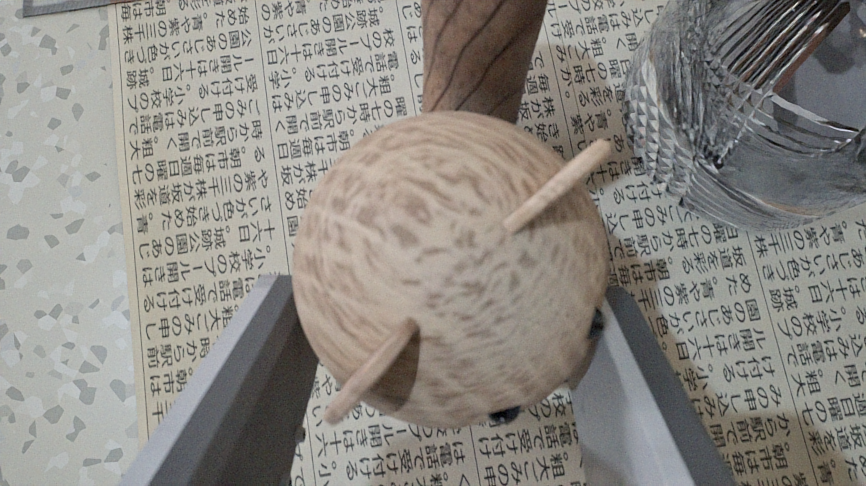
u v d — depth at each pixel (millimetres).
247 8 193
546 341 71
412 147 73
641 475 66
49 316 176
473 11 81
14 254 180
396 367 70
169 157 183
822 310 171
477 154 72
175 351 173
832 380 167
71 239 180
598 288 76
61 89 189
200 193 181
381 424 168
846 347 168
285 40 190
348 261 70
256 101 186
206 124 185
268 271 177
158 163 183
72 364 173
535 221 69
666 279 173
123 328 175
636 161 180
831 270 173
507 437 166
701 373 168
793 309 171
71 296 177
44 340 175
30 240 180
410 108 184
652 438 65
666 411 69
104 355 174
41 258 179
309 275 76
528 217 65
